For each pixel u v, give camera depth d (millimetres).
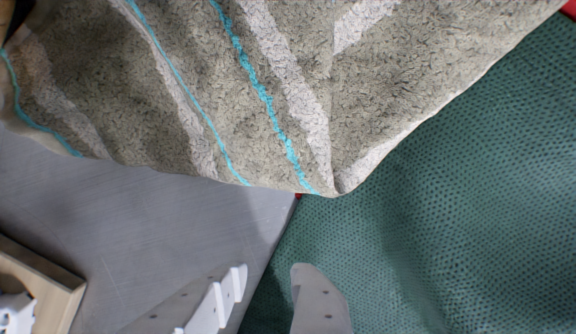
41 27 193
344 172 179
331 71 170
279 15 156
